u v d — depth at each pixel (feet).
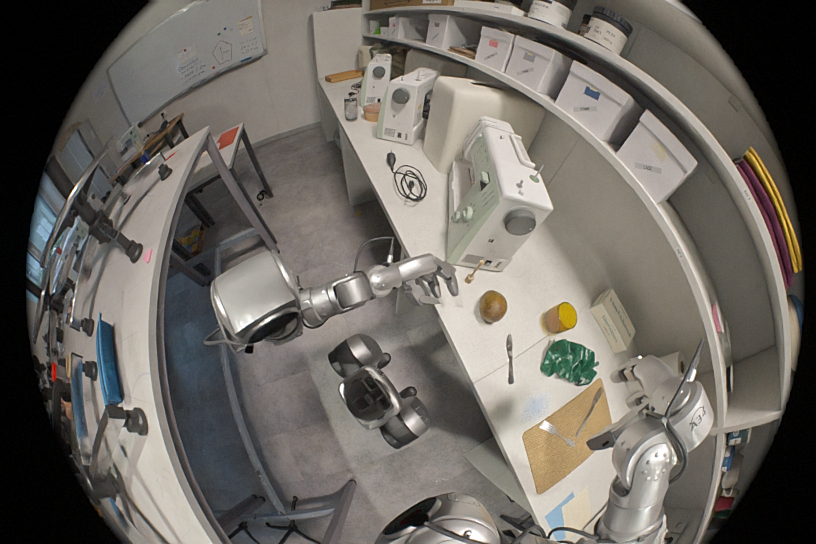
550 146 2.247
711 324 0.546
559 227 2.469
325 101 5.031
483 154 1.533
